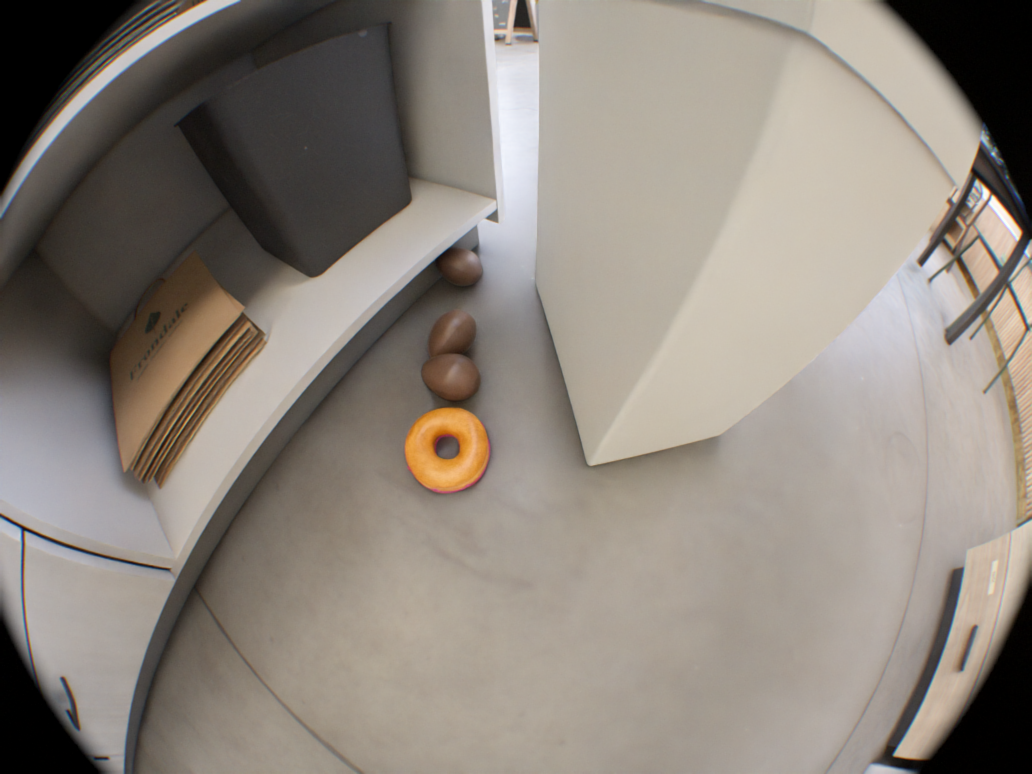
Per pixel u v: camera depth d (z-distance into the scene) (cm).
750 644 28.8
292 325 38.2
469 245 56.0
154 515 26.8
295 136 25.0
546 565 35.6
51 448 12.0
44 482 9.0
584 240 26.0
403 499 39.3
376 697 28.6
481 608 33.7
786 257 11.3
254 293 41.9
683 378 21.4
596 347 29.1
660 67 9.1
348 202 37.7
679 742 24.0
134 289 44.7
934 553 25.6
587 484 39.4
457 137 39.9
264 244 42.3
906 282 59.2
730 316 15.2
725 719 24.5
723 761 21.0
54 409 14.6
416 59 29.6
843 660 23.7
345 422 43.9
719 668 28.1
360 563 36.0
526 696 29.0
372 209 42.0
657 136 11.9
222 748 19.9
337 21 24.7
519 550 36.5
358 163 34.7
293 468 41.2
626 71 11.5
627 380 23.4
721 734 23.4
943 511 28.6
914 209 6.7
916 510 31.0
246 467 37.3
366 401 45.2
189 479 29.5
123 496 22.6
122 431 25.0
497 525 37.8
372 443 42.5
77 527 11.8
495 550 36.6
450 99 34.3
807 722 20.4
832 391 42.9
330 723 26.2
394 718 27.4
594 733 26.2
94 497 16.9
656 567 34.7
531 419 43.2
